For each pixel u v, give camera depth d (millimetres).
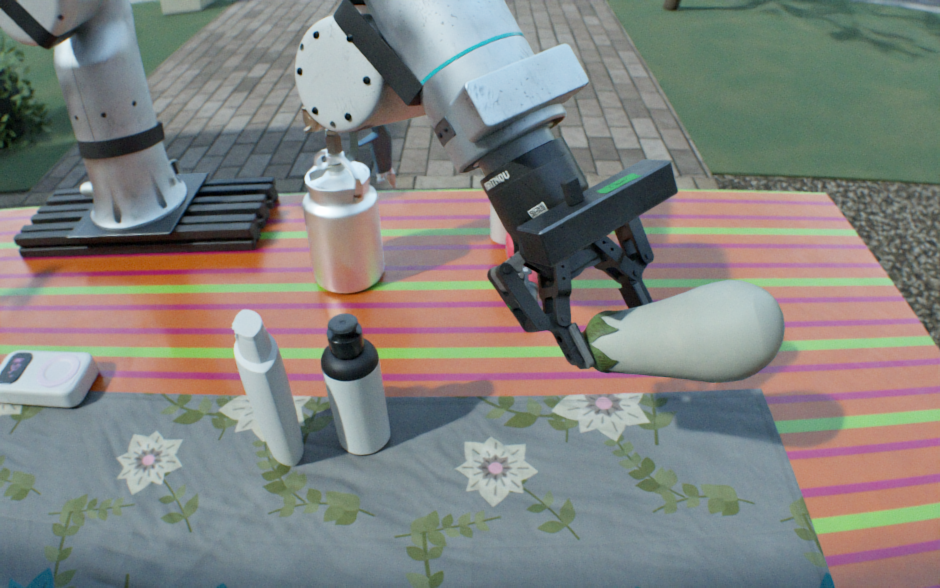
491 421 709
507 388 748
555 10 4853
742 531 593
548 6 4944
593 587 556
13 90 3227
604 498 630
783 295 870
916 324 818
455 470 660
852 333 807
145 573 558
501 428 702
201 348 800
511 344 804
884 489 618
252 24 4795
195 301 873
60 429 690
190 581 555
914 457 647
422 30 476
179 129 3283
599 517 613
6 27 685
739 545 581
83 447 671
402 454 676
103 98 826
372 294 881
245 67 3989
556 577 565
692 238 977
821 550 569
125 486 634
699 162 2901
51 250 956
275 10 5095
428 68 484
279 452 642
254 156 2993
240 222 960
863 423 689
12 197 2801
